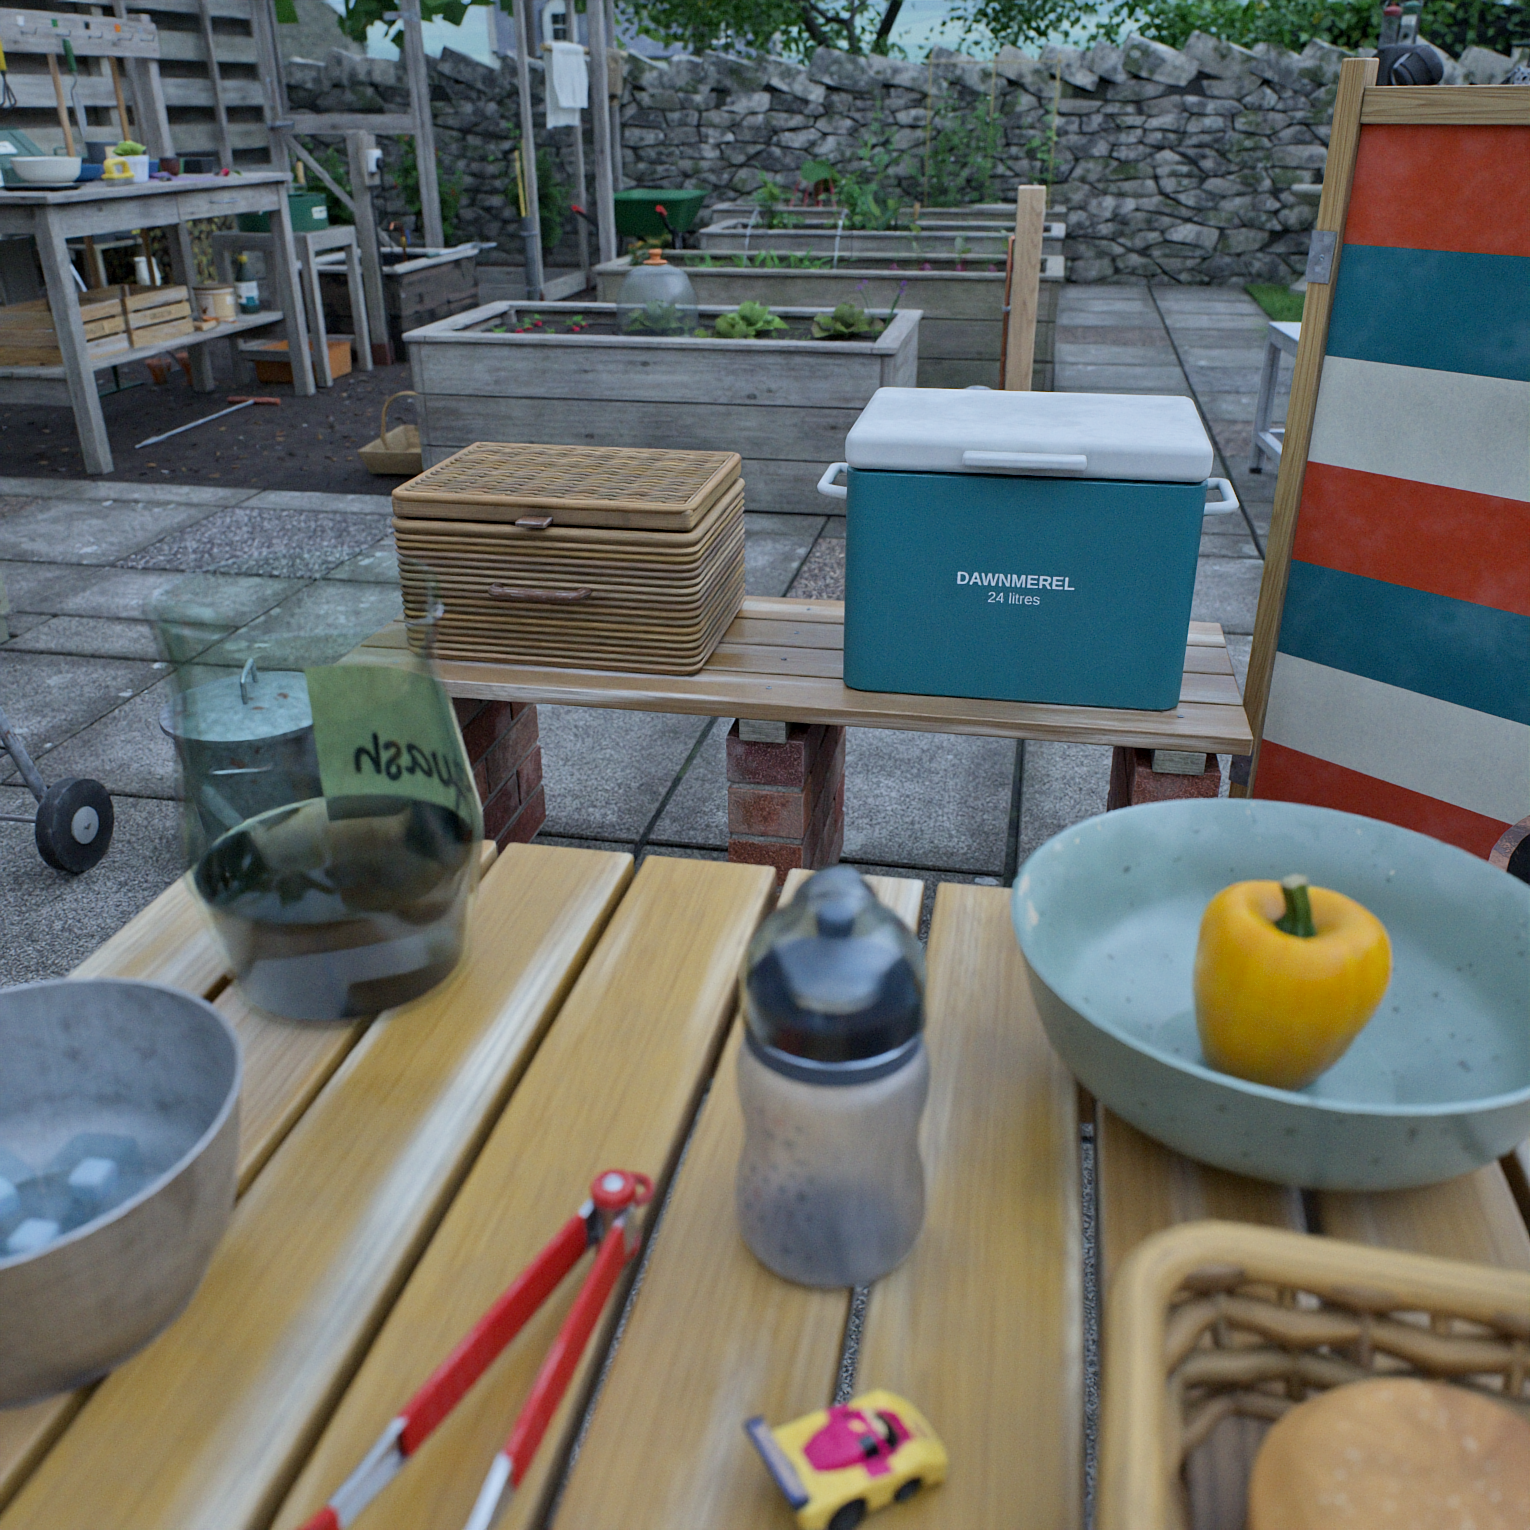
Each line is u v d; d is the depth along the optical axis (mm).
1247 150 8782
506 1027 607
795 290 5638
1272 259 9001
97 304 4681
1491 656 1716
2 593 3151
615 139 9382
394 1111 557
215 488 4421
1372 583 1805
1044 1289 472
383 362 6478
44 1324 404
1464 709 1761
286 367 6064
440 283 6833
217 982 642
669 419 4073
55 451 4910
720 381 3996
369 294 6357
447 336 4080
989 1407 429
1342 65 1634
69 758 2596
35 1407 431
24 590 3501
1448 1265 403
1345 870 624
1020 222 3711
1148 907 635
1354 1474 344
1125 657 1670
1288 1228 497
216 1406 431
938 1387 436
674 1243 492
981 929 677
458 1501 401
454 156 9723
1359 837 619
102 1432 423
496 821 2122
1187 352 6730
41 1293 397
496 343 4077
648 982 638
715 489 1825
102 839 2243
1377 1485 341
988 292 5501
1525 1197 518
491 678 1802
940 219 8786
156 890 2160
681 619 1771
